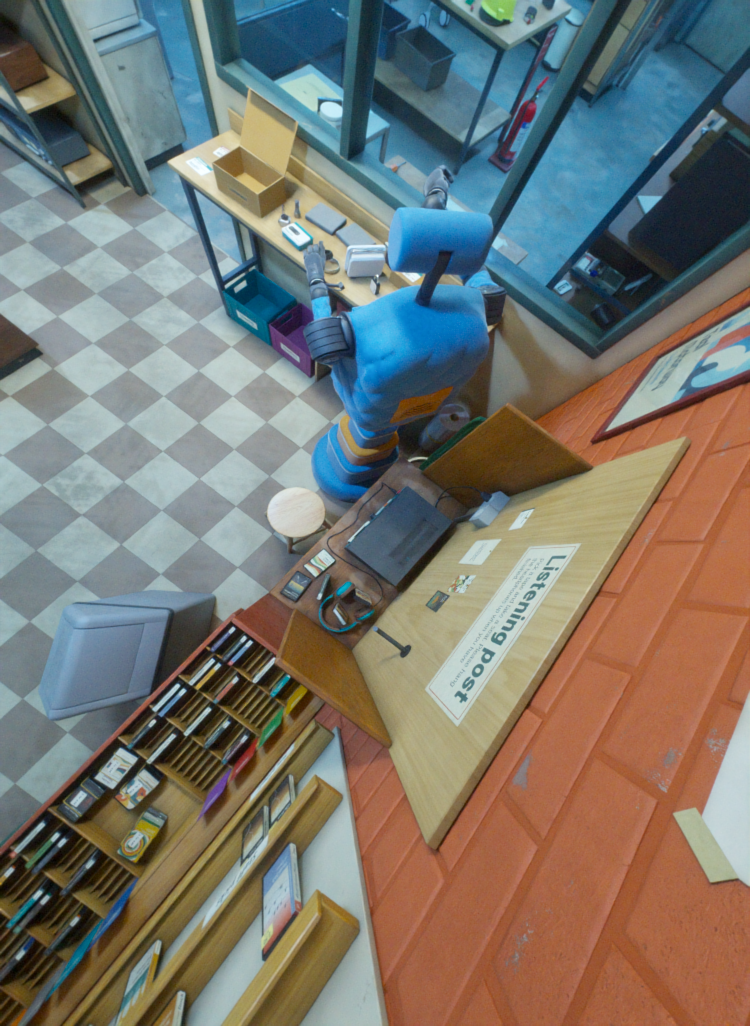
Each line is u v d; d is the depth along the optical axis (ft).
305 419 7.245
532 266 9.348
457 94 9.381
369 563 3.839
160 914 2.220
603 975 0.772
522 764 1.311
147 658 3.900
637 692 1.183
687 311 3.460
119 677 3.655
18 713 5.350
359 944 1.229
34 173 7.458
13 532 5.884
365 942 1.217
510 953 0.927
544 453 2.777
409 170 5.567
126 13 6.080
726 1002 0.638
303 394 7.364
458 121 9.142
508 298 4.488
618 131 11.385
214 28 3.992
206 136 8.467
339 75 6.020
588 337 4.318
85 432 6.444
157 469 6.515
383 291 4.723
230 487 6.668
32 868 3.066
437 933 1.105
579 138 10.950
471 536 3.682
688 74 12.933
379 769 1.985
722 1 12.291
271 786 2.520
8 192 7.259
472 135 8.767
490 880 1.098
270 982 1.149
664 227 4.183
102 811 3.236
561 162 10.534
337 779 2.169
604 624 1.519
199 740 3.385
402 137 9.612
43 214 7.280
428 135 9.808
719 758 0.891
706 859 0.775
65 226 7.304
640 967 0.748
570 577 1.830
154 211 7.750
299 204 4.814
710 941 0.699
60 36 5.497
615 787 1.020
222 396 7.052
